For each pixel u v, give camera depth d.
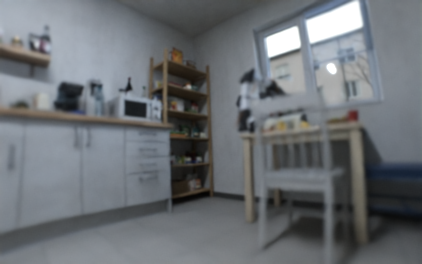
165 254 1.078
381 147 1.491
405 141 1.392
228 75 2.637
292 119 1.766
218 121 2.709
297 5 2.026
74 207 1.307
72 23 1.837
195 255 1.067
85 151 1.410
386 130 1.475
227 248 1.143
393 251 0.962
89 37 1.956
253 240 1.237
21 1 1.568
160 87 2.294
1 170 1.054
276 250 1.076
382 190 1.467
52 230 1.241
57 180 1.249
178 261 1.001
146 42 2.501
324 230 1.287
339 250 1.003
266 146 2.219
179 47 2.933
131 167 1.681
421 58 1.361
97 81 1.754
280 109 1.037
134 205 1.723
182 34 3.002
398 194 1.399
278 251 1.062
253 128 2.012
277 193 1.994
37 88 1.592
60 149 1.283
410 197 1.248
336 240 1.122
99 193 1.452
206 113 2.866
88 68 1.935
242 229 1.445
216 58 2.799
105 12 2.101
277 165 2.018
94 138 1.470
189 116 2.673
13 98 1.471
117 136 1.615
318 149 1.841
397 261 0.882
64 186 1.277
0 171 1.051
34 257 1.024
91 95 1.802
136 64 2.371
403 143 1.399
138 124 1.731
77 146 1.370
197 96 2.798
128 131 1.694
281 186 1.071
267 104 1.101
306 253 1.008
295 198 1.956
